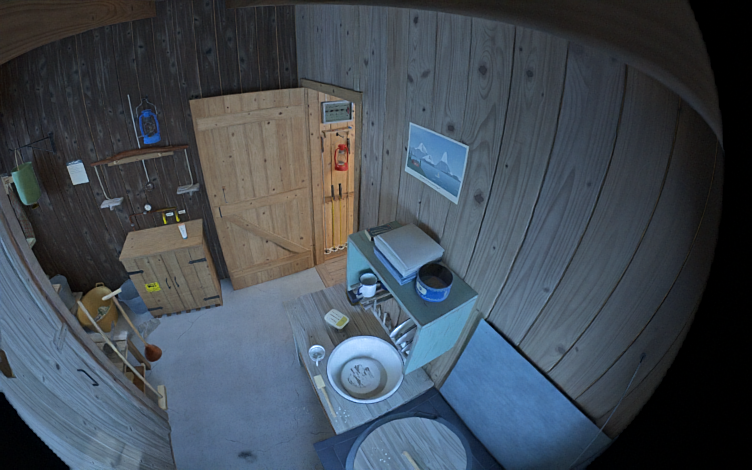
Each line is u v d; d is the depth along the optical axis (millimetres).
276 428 1388
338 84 1595
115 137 1880
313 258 2935
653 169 299
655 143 289
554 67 489
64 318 788
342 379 1101
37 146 1571
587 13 62
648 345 230
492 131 702
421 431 838
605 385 318
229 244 2397
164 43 1802
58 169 1724
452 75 800
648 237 308
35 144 1557
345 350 1218
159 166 2118
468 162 807
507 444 579
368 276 1246
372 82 1246
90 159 1839
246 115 2045
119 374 1039
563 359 486
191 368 1770
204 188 2348
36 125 1518
